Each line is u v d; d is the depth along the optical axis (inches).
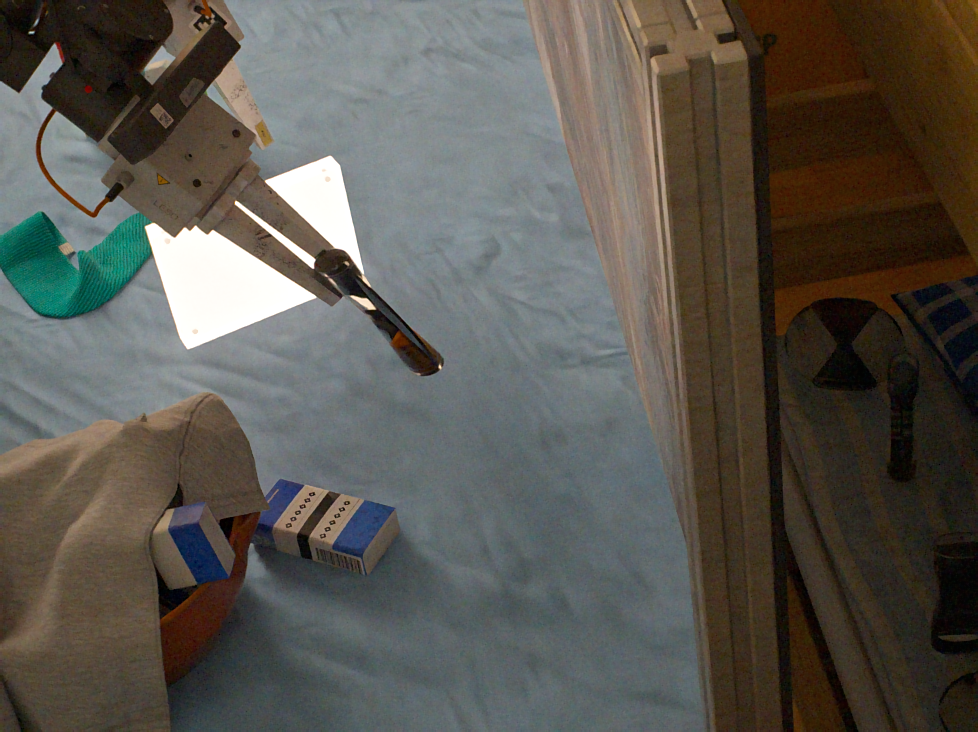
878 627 67.14
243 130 53.17
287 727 51.50
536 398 61.05
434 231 69.34
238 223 52.63
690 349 34.13
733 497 37.18
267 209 53.78
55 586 50.76
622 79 49.10
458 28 81.17
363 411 61.71
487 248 68.03
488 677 51.94
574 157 69.56
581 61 59.70
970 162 34.26
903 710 64.10
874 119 76.51
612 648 52.16
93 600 50.69
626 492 57.01
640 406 60.05
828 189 118.06
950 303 75.31
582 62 59.42
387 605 54.62
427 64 79.09
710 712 41.17
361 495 58.51
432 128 75.03
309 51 81.34
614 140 54.00
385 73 78.97
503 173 71.77
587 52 57.19
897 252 81.06
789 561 77.53
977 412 71.44
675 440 52.58
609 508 56.56
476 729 50.55
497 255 67.61
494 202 70.31
